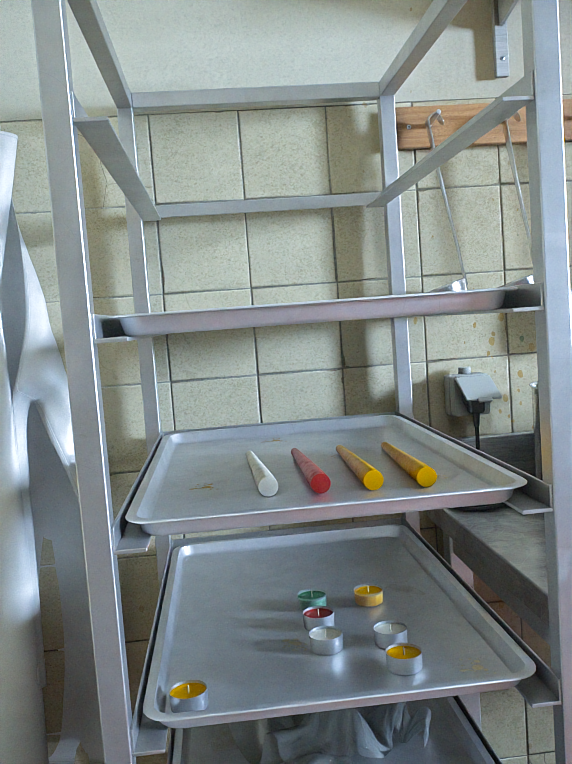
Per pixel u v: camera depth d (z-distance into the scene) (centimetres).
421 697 72.2
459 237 131.1
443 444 96.1
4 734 112.5
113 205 125.3
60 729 130.9
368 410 131.9
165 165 125.5
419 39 98.6
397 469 89.5
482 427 134.0
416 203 130.0
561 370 67.9
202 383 128.8
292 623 92.5
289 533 128.5
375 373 131.5
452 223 123.8
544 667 73.4
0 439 111.5
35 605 114.5
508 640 79.7
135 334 67.7
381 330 131.0
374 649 83.7
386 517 133.6
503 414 134.2
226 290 128.2
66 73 62.1
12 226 119.9
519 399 134.3
